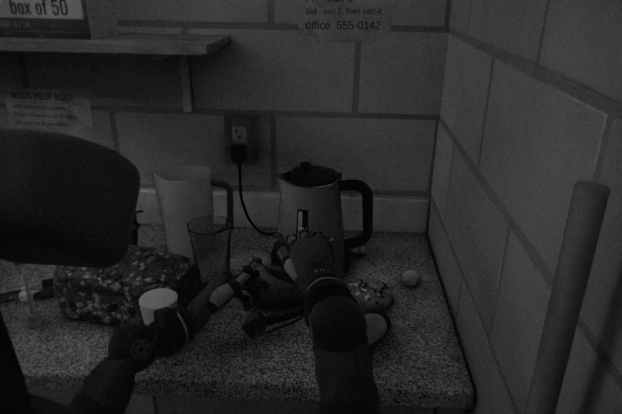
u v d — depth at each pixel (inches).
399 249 50.42
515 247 27.08
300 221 43.17
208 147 52.09
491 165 31.93
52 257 11.47
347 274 45.94
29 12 41.34
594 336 18.45
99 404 28.45
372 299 40.21
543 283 23.24
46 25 41.61
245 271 34.02
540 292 23.54
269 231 53.59
